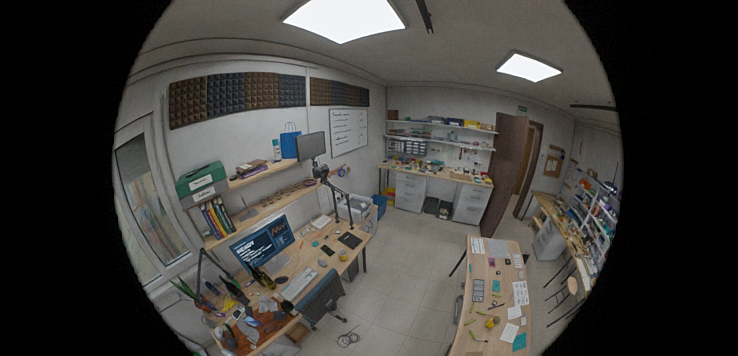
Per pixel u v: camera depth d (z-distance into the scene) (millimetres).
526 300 303
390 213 2830
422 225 2435
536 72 546
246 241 704
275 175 1134
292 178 1306
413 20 615
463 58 1041
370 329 869
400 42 973
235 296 476
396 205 2917
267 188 1072
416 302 1141
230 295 480
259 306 525
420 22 624
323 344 650
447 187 2819
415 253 1866
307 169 1463
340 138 1847
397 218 2674
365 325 916
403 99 2729
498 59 773
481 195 1996
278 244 955
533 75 629
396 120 2732
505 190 1454
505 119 1595
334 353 564
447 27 606
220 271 581
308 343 624
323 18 557
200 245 480
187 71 277
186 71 270
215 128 610
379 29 736
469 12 372
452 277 1362
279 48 817
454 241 1962
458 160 2532
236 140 776
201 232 514
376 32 780
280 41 747
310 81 1242
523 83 990
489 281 659
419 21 615
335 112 1673
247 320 327
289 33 674
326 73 1409
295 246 1178
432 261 1683
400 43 993
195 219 485
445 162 2701
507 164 1503
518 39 357
